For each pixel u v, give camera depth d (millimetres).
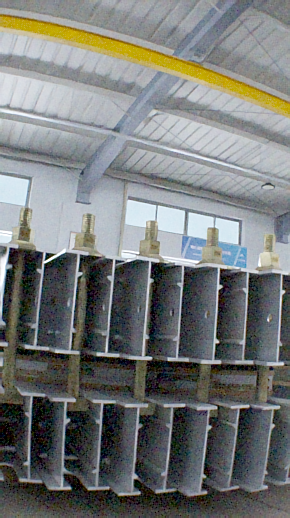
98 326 1119
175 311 1105
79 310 1128
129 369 1236
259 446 1054
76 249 1137
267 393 1276
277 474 1076
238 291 1138
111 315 1260
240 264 12100
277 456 1099
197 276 1180
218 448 1098
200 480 988
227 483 1024
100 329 1101
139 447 1165
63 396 1011
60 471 956
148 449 1113
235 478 1101
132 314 1119
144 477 1094
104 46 5254
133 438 998
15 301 1109
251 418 1112
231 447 1048
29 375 1136
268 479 1076
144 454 1129
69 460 1188
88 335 1187
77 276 1043
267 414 1057
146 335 1041
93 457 1020
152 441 1100
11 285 1119
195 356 1123
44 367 1206
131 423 1022
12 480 1170
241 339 1104
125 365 1237
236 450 1138
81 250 1125
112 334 1230
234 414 1069
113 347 1208
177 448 1119
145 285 1072
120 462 1045
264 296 1162
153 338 1169
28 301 1184
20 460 1070
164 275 1194
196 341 1131
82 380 1214
